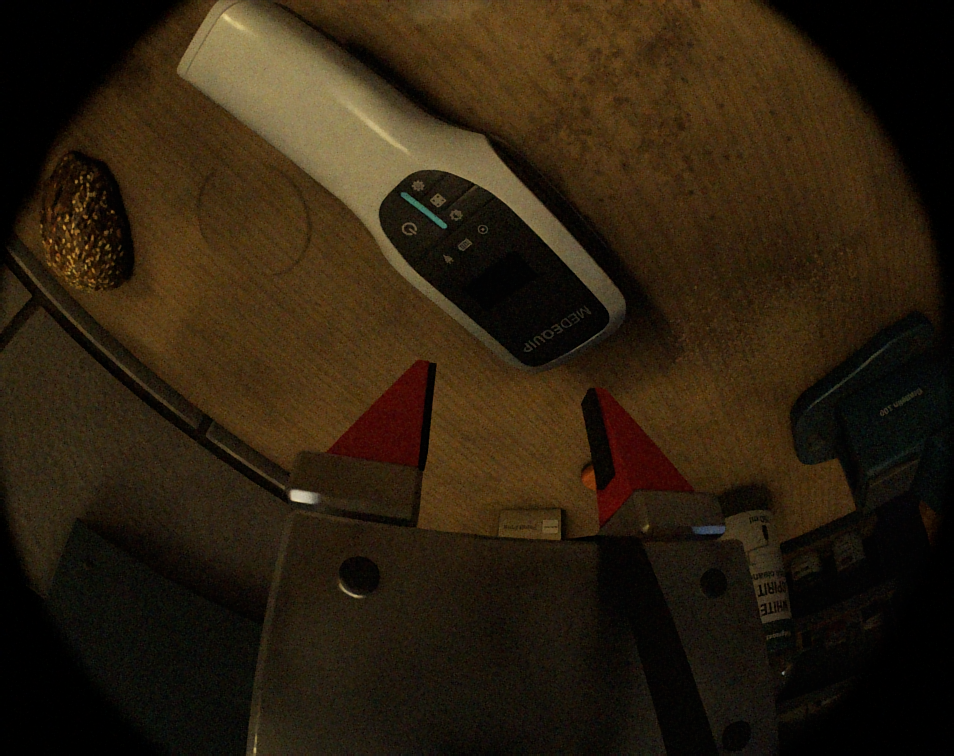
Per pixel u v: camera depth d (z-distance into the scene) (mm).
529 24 135
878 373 221
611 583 66
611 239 210
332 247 229
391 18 136
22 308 220
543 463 355
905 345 197
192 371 320
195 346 297
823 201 164
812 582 1284
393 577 60
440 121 141
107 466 266
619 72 146
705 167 171
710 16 114
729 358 255
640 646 51
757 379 263
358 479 79
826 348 234
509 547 68
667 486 96
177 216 214
